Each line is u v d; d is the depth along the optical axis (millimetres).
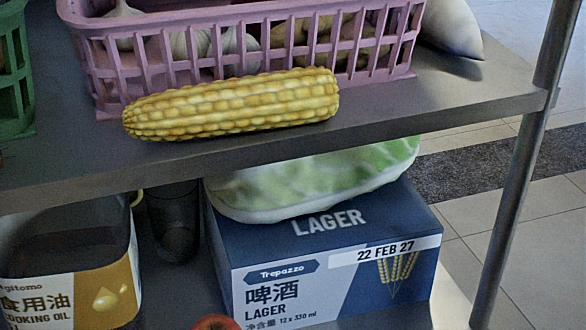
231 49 632
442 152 1426
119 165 545
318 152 599
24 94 578
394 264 844
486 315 845
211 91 554
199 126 551
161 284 927
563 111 1562
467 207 1281
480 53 660
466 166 1387
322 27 664
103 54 694
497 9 2031
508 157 1413
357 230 825
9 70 538
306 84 566
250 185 751
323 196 788
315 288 829
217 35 570
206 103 546
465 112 630
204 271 947
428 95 638
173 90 555
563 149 1438
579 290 1110
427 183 1340
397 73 657
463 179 1351
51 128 589
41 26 756
